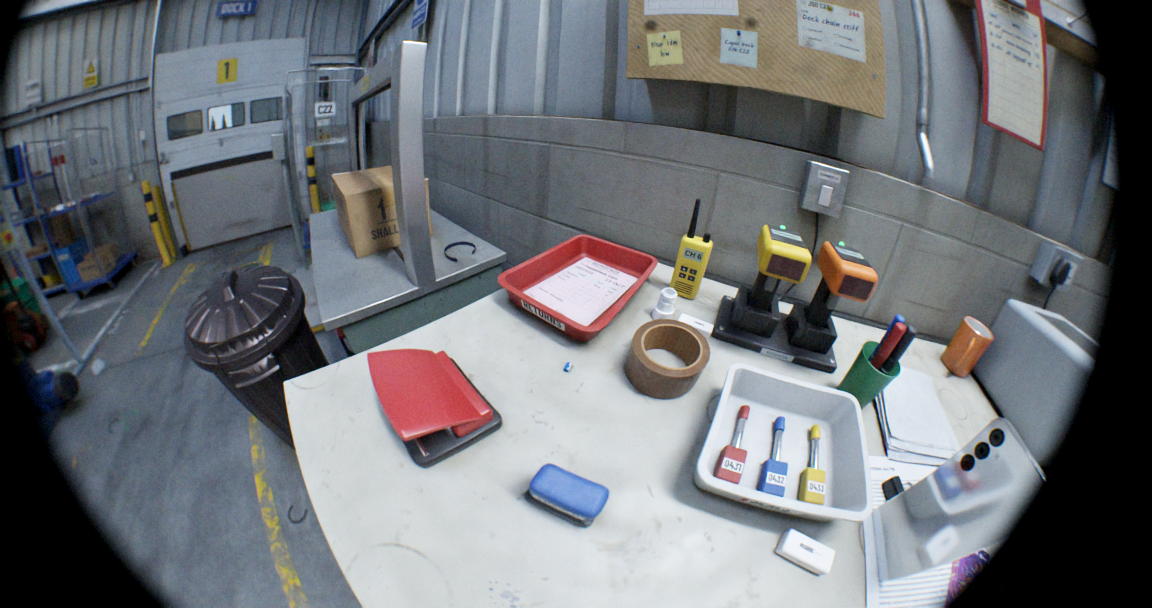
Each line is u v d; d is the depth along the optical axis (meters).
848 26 0.204
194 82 0.873
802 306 0.287
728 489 0.089
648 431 0.197
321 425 0.137
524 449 0.180
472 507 0.112
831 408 0.125
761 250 0.282
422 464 0.135
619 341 0.340
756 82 0.368
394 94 0.464
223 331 0.262
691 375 0.222
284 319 0.460
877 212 0.242
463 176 1.064
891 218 0.218
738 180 0.443
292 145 1.850
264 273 0.524
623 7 0.591
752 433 0.158
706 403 0.218
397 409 0.147
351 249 0.686
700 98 0.517
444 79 1.168
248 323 0.337
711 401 0.219
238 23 1.154
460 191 1.101
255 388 0.295
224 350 0.242
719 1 0.363
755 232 0.433
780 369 0.234
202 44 0.831
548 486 0.112
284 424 0.350
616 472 0.154
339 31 2.378
